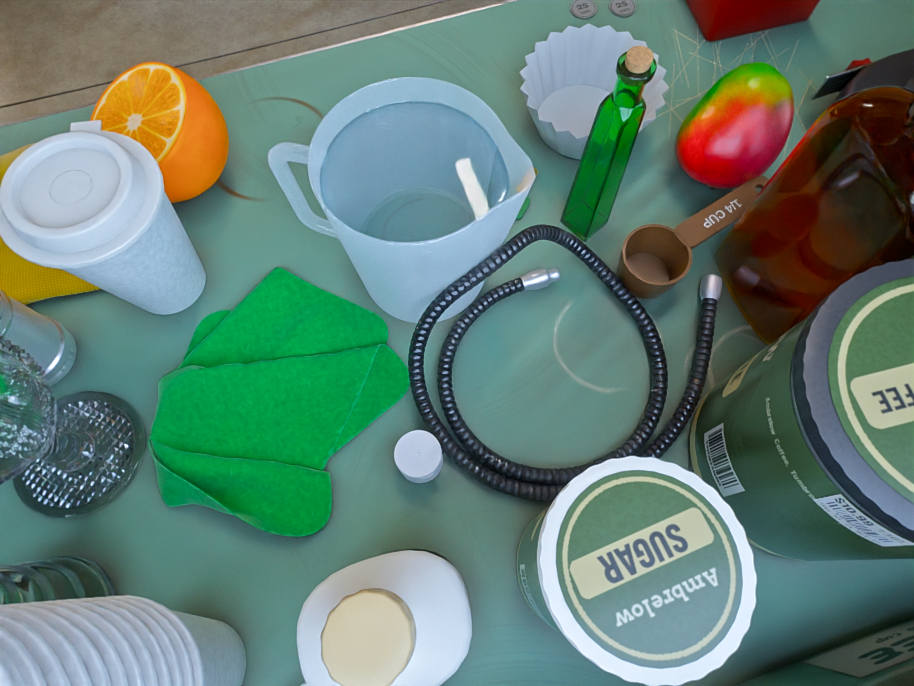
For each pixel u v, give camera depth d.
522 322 0.454
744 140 0.438
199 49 1.735
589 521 0.248
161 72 0.439
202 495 0.387
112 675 0.216
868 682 0.308
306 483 0.402
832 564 0.392
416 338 0.396
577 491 0.252
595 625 0.234
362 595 0.216
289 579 0.391
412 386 0.409
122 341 0.450
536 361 0.443
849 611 0.383
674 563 0.242
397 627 0.212
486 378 0.438
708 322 0.439
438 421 0.413
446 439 0.410
